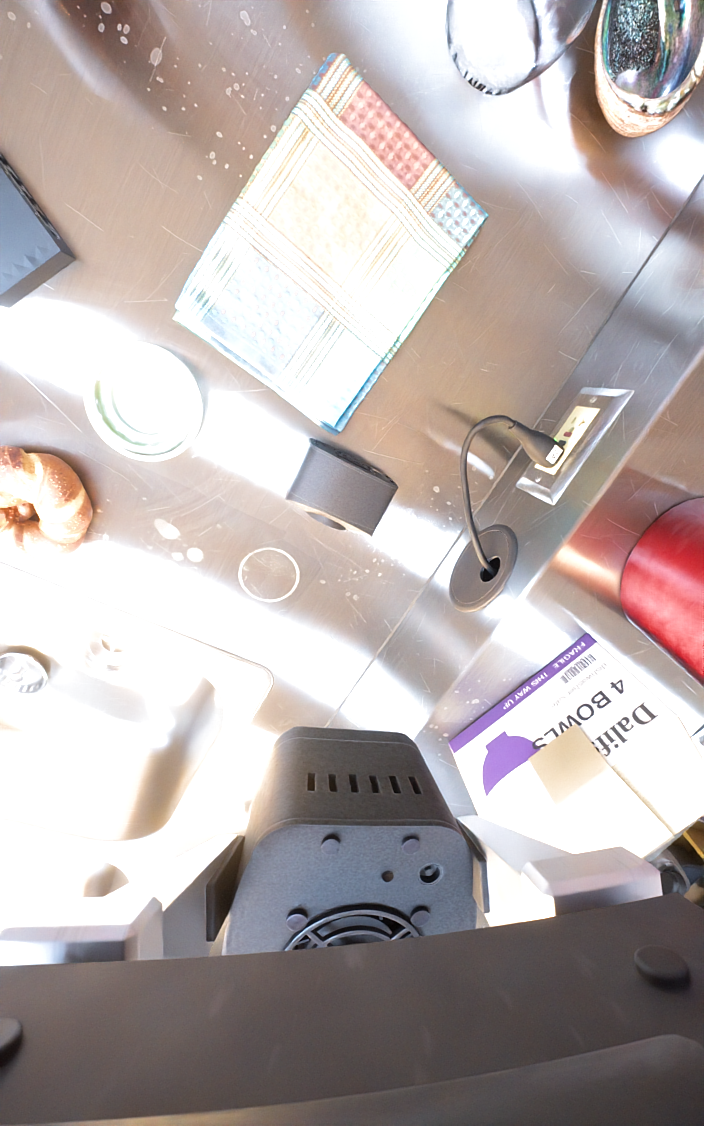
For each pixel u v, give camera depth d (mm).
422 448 420
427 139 310
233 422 375
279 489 409
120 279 311
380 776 121
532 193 339
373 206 315
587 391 371
